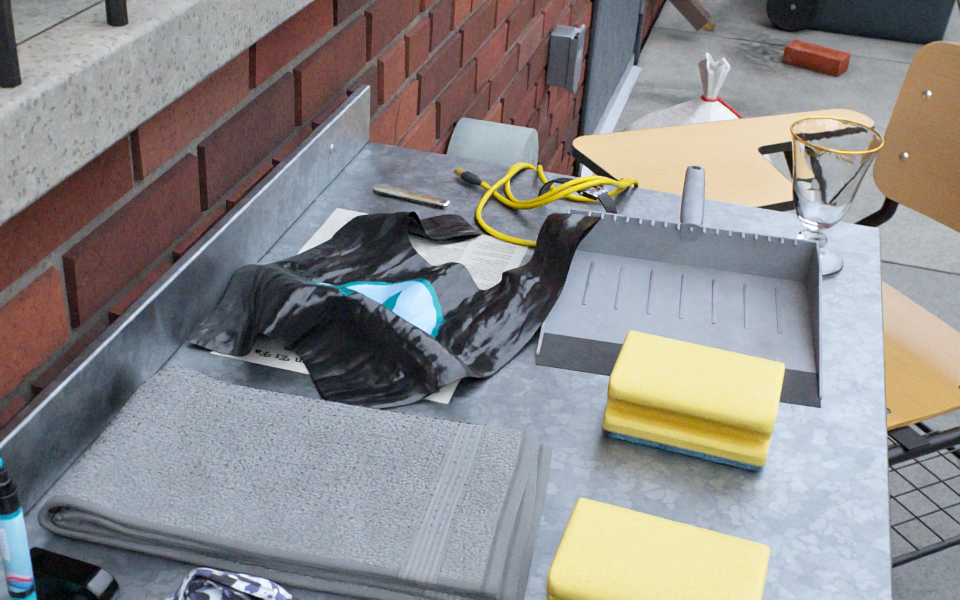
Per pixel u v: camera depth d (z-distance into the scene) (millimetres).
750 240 1173
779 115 2041
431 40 1700
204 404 919
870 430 982
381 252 1173
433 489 854
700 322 1105
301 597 784
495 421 962
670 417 938
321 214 1253
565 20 2729
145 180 979
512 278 1105
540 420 966
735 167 1841
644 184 1768
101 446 860
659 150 1880
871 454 954
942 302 2910
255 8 992
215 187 1096
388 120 1566
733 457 923
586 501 799
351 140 1358
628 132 1935
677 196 1344
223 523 806
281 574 794
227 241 1079
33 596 725
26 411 822
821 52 4322
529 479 873
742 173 1824
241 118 1121
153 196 979
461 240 1219
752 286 1170
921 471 2331
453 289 1118
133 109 830
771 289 1168
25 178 722
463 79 1910
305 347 1017
